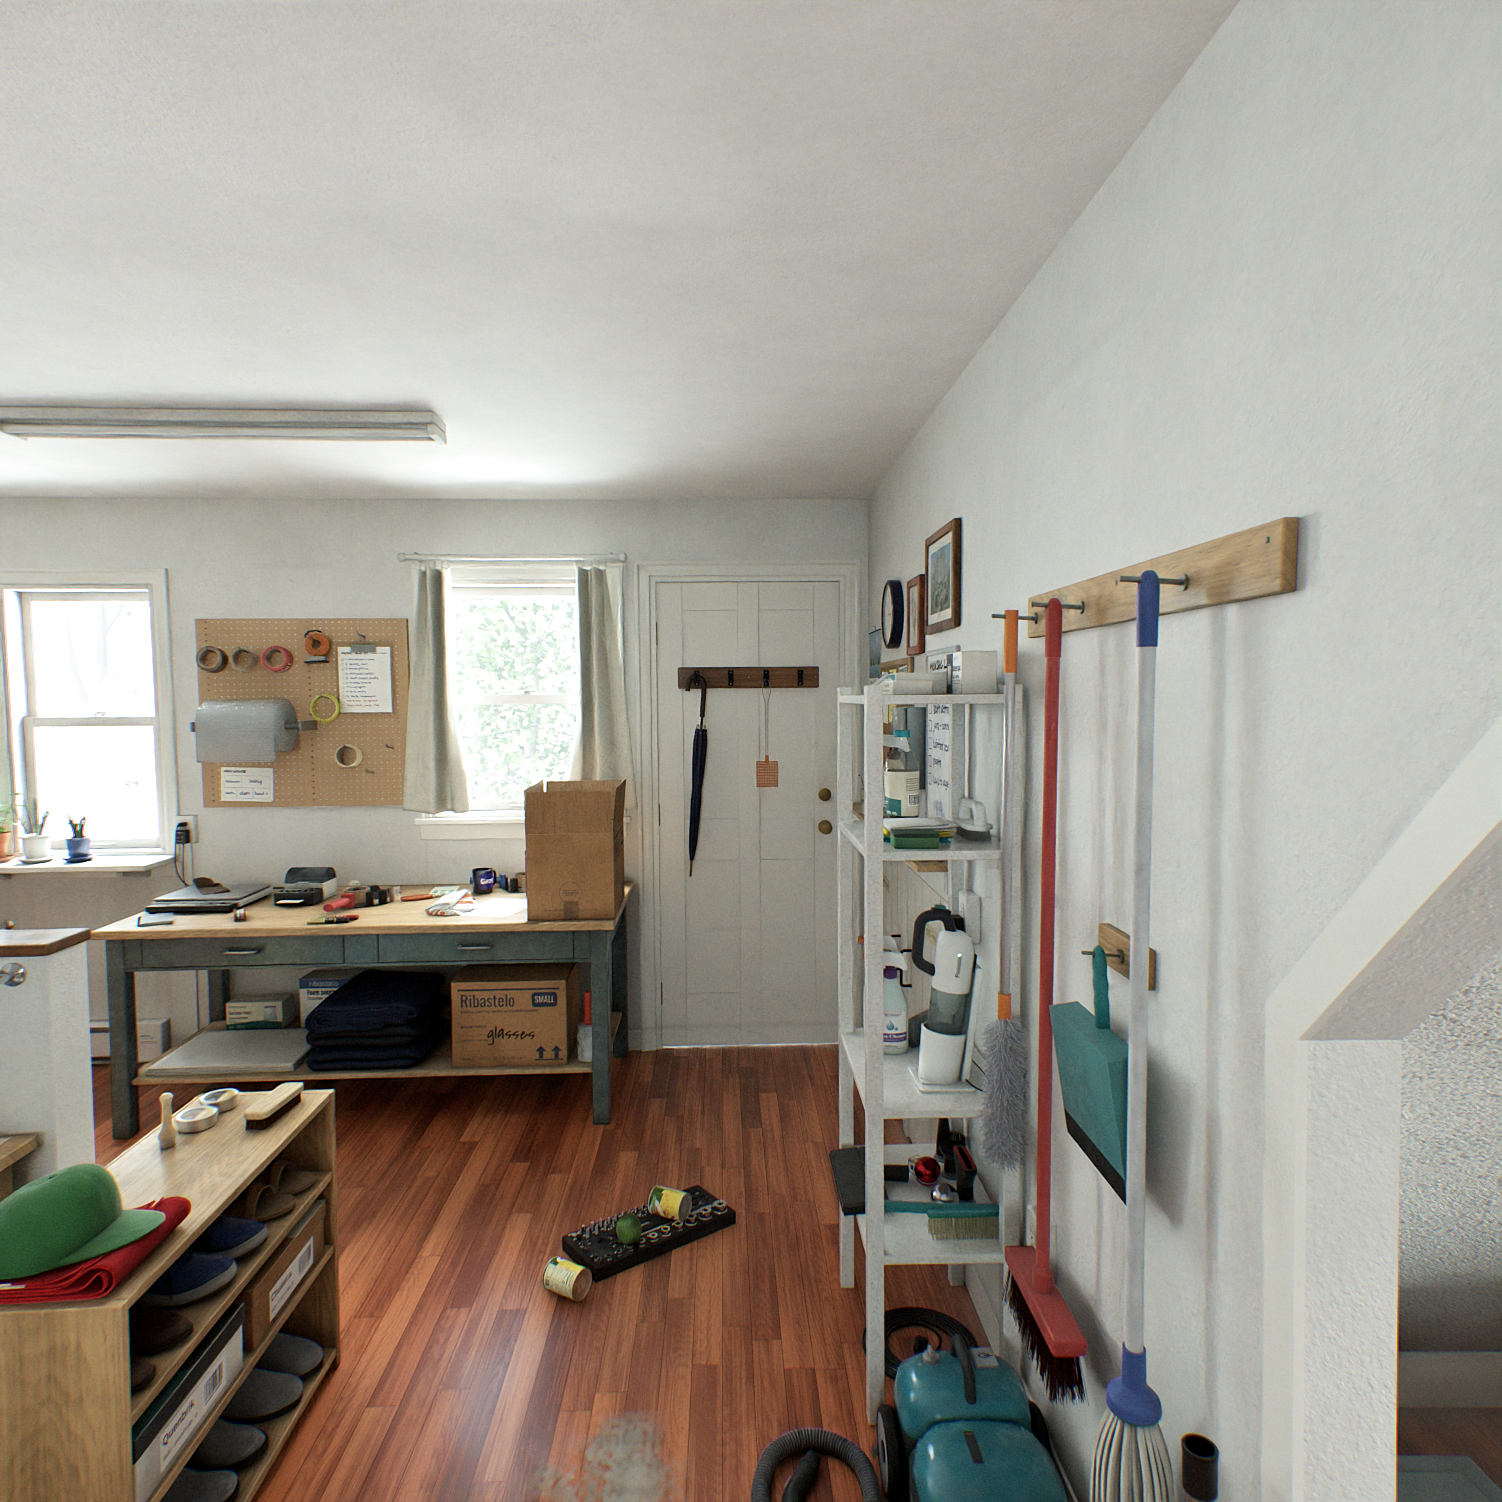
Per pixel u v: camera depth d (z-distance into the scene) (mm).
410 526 4054
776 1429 2059
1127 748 1504
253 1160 1906
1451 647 845
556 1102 3688
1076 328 1708
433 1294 2528
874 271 1900
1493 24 806
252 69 1295
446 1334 2372
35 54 1273
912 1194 2293
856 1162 2393
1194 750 1293
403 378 2517
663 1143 3344
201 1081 3464
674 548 4090
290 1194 2095
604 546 4081
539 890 3443
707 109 1377
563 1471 1957
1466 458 828
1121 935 1498
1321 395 1021
